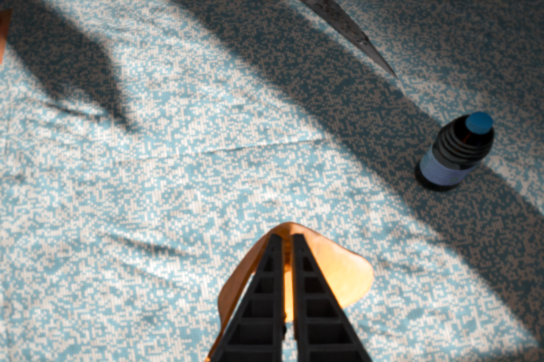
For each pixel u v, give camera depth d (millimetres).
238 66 711
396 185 628
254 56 718
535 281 569
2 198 629
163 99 689
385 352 540
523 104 679
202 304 568
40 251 597
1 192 633
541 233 596
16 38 752
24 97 698
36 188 634
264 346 153
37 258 593
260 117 673
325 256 301
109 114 680
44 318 560
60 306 567
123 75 709
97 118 678
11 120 681
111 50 731
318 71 705
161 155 651
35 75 715
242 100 685
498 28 744
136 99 690
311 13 755
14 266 589
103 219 615
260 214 615
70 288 577
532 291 564
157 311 565
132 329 556
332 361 155
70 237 605
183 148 655
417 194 622
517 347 534
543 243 590
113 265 589
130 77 707
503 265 580
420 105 679
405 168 638
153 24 751
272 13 756
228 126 668
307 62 712
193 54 722
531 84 695
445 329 549
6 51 740
